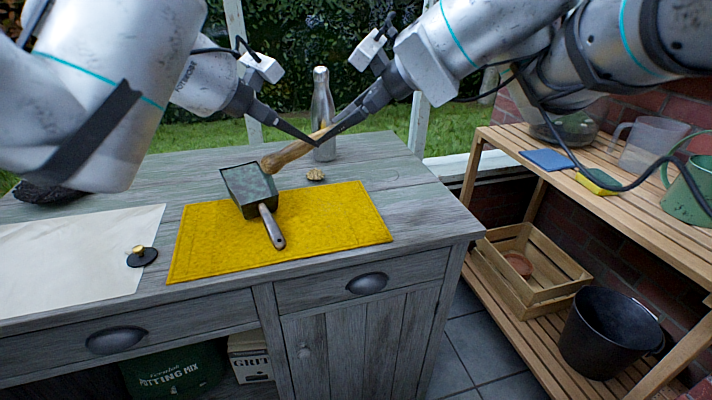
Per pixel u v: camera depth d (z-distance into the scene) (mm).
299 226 693
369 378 970
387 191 824
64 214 724
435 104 416
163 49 284
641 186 903
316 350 810
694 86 956
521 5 335
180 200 777
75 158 252
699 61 244
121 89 265
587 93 362
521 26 352
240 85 456
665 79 288
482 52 381
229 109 462
